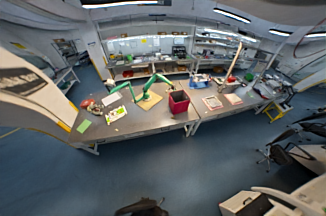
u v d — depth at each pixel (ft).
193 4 7.537
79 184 4.026
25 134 5.800
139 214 2.687
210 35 10.994
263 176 4.506
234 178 4.766
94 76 12.966
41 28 10.757
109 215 3.274
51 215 3.242
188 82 7.036
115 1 3.756
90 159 5.254
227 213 2.850
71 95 9.780
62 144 5.572
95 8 5.819
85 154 5.426
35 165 4.419
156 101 5.401
